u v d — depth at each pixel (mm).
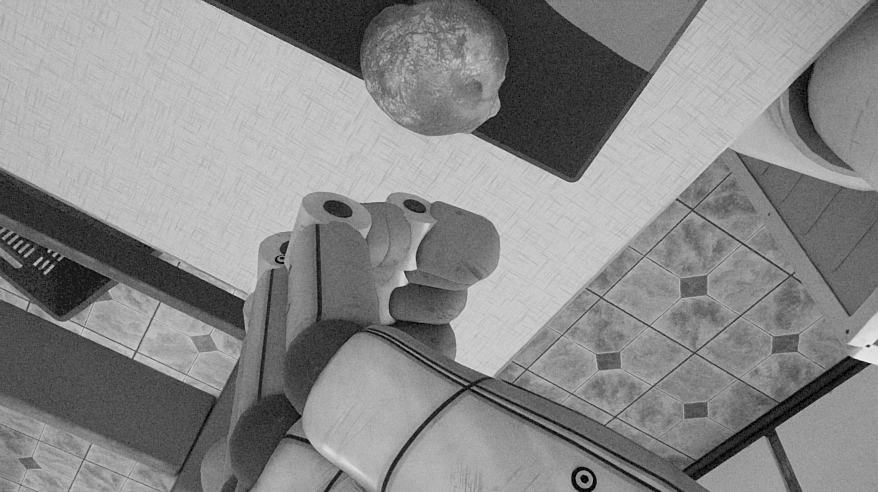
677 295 1477
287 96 484
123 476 2071
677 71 447
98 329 1706
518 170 501
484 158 498
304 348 103
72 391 532
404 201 159
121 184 541
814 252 750
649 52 439
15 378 515
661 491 88
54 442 2002
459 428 92
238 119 498
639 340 1562
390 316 200
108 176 538
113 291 1625
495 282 564
